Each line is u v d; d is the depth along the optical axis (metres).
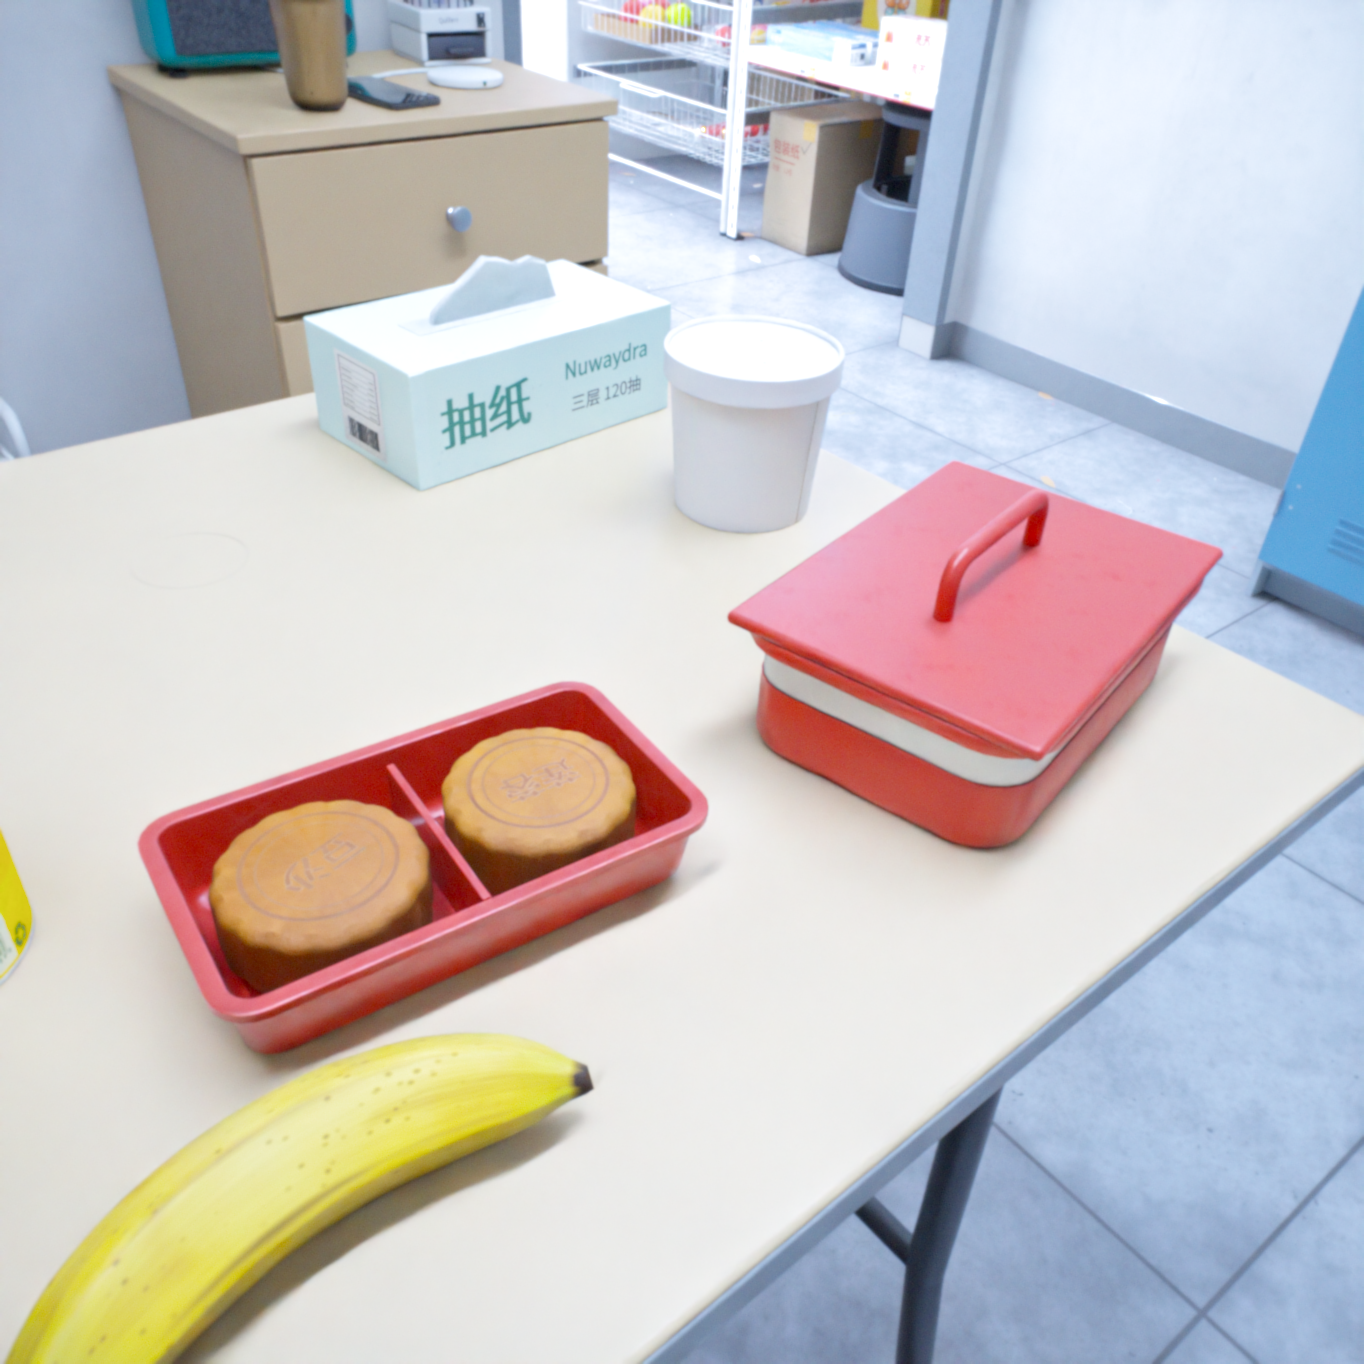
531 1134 0.356
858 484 0.709
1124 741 0.522
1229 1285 1.084
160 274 1.700
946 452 2.460
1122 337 2.540
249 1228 0.299
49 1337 0.274
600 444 0.737
